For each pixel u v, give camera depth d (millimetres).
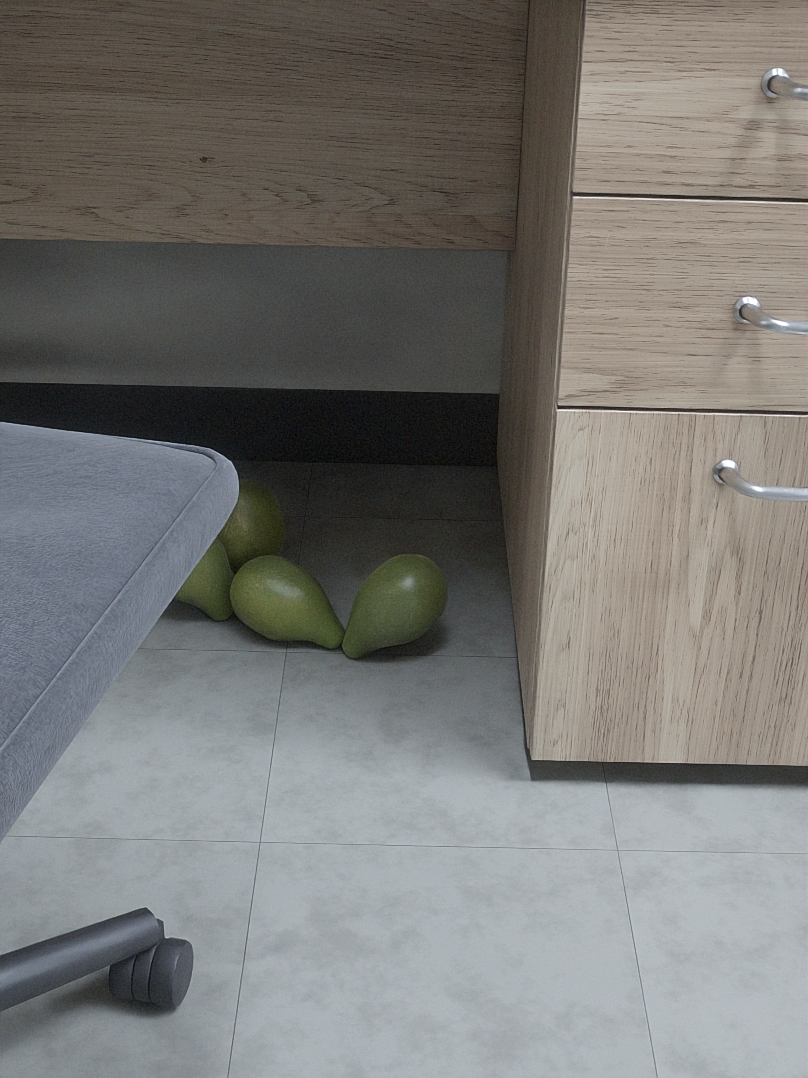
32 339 1935
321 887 1285
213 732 1475
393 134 1653
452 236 1705
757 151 1140
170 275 1896
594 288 1189
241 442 1991
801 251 1175
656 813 1382
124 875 1292
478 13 1595
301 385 1962
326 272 1893
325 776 1419
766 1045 1141
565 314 1199
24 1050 1120
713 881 1302
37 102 1639
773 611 1321
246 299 1909
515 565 1608
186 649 1604
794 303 1194
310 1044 1133
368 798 1391
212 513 904
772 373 1221
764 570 1302
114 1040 1131
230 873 1297
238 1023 1149
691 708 1367
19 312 1919
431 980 1193
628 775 1431
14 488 889
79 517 857
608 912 1266
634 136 1135
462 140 1656
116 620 782
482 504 1913
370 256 1883
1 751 679
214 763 1432
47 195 1686
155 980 1135
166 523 873
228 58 1618
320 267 1890
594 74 1115
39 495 881
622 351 1213
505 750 1461
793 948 1233
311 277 1896
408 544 1817
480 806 1385
